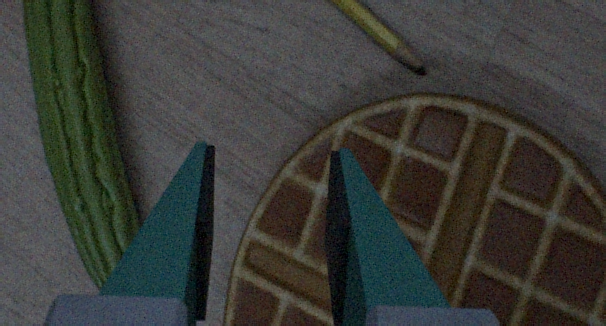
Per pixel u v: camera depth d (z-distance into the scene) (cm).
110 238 41.2
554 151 33.9
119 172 42.4
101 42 45.8
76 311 13.5
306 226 37.0
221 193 42.7
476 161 35.3
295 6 42.4
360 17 40.5
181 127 43.8
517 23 38.8
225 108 43.1
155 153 44.1
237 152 42.6
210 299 42.3
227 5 43.6
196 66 43.8
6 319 46.0
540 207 33.9
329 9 41.8
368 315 14.1
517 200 34.2
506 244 34.3
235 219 42.3
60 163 41.5
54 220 45.6
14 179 46.7
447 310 14.1
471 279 34.6
